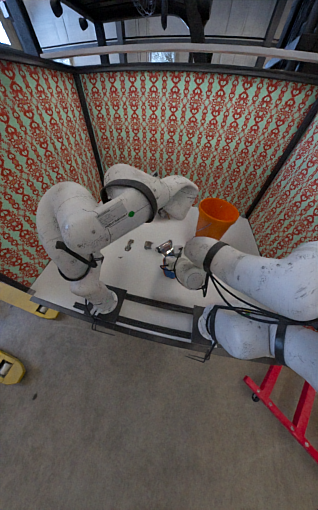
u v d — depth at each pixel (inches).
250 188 40.24
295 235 25.88
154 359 41.89
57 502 22.87
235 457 27.78
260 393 32.57
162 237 39.72
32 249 28.15
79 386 36.27
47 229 9.68
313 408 32.92
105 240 8.91
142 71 25.37
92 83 28.23
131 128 34.76
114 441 29.44
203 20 22.10
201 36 22.71
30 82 20.03
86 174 40.35
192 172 41.03
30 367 38.14
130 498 23.79
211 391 36.49
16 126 19.97
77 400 34.18
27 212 25.39
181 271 16.99
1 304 50.02
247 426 31.33
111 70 25.13
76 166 35.81
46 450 27.56
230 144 32.75
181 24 161.60
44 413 31.81
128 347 43.90
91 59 207.31
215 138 32.38
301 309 5.59
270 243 33.52
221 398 35.38
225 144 32.82
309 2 25.79
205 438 30.09
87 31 181.80
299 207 25.72
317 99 21.89
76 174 36.34
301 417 29.01
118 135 36.68
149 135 35.37
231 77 23.32
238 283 9.41
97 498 23.58
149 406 34.22
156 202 9.38
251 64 175.31
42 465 25.98
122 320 24.33
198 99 27.24
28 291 26.83
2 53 15.11
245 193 41.96
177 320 25.69
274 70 20.44
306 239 23.12
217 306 13.77
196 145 34.82
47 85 22.69
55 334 44.89
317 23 21.04
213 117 29.04
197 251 13.33
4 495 22.78
